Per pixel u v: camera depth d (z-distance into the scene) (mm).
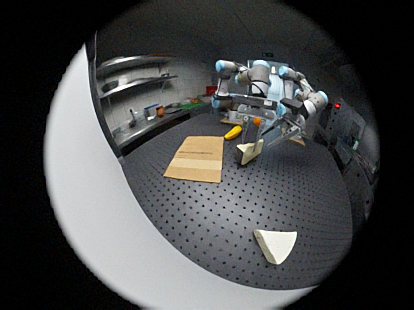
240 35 934
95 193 53
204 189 281
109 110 655
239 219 201
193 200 252
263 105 216
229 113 671
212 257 129
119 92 660
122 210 101
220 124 679
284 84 319
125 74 607
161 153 439
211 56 1655
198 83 1782
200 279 59
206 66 1714
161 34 549
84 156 57
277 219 180
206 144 467
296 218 162
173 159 391
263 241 125
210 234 176
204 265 113
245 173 320
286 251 85
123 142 593
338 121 496
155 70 936
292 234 111
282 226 160
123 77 608
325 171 253
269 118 261
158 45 679
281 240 110
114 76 490
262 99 209
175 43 852
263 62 191
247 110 289
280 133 556
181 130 638
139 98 967
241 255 127
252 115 293
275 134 543
